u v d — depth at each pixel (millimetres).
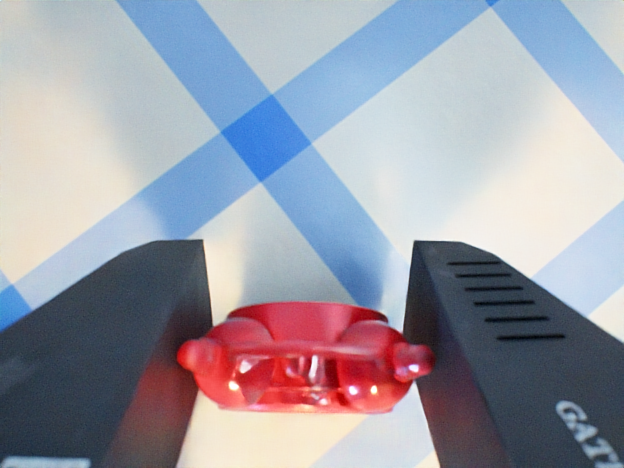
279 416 123
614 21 139
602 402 58
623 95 137
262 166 129
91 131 128
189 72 131
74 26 130
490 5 138
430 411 83
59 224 125
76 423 54
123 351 65
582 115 136
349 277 127
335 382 85
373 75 134
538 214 132
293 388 84
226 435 121
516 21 138
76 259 124
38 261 123
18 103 127
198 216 127
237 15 133
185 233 126
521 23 138
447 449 73
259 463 121
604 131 136
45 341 67
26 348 65
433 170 132
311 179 130
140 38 131
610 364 64
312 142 131
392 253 129
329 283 127
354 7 135
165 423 70
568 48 138
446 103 134
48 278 123
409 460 123
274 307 90
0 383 60
